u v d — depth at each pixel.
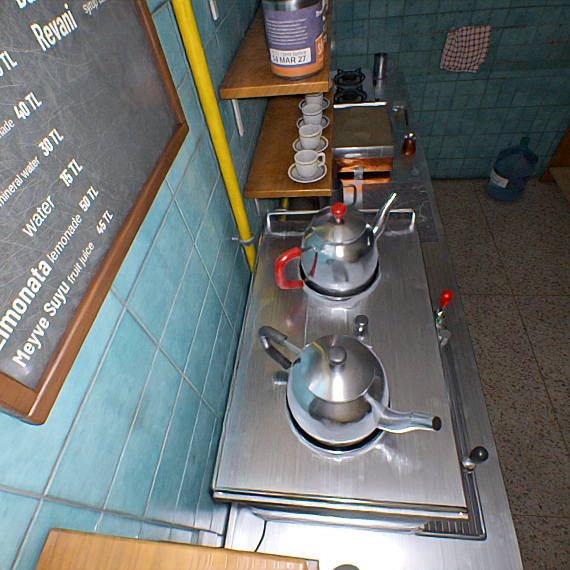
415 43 2.211
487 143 2.684
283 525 0.849
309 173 0.896
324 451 0.504
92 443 0.360
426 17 2.097
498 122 2.550
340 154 1.573
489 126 2.580
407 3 2.052
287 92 0.711
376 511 0.463
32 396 0.267
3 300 0.252
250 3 0.977
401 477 0.485
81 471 0.343
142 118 0.431
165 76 0.472
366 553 0.797
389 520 0.565
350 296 0.664
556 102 2.401
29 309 0.274
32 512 0.286
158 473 0.494
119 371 0.406
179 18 0.479
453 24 2.111
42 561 0.284
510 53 2.201
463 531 0.779
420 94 2.452
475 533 0.776
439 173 2.930
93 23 0.340
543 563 1.409
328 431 0.463
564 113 2.452
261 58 0.800
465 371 1.034
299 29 0.636
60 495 0.316
